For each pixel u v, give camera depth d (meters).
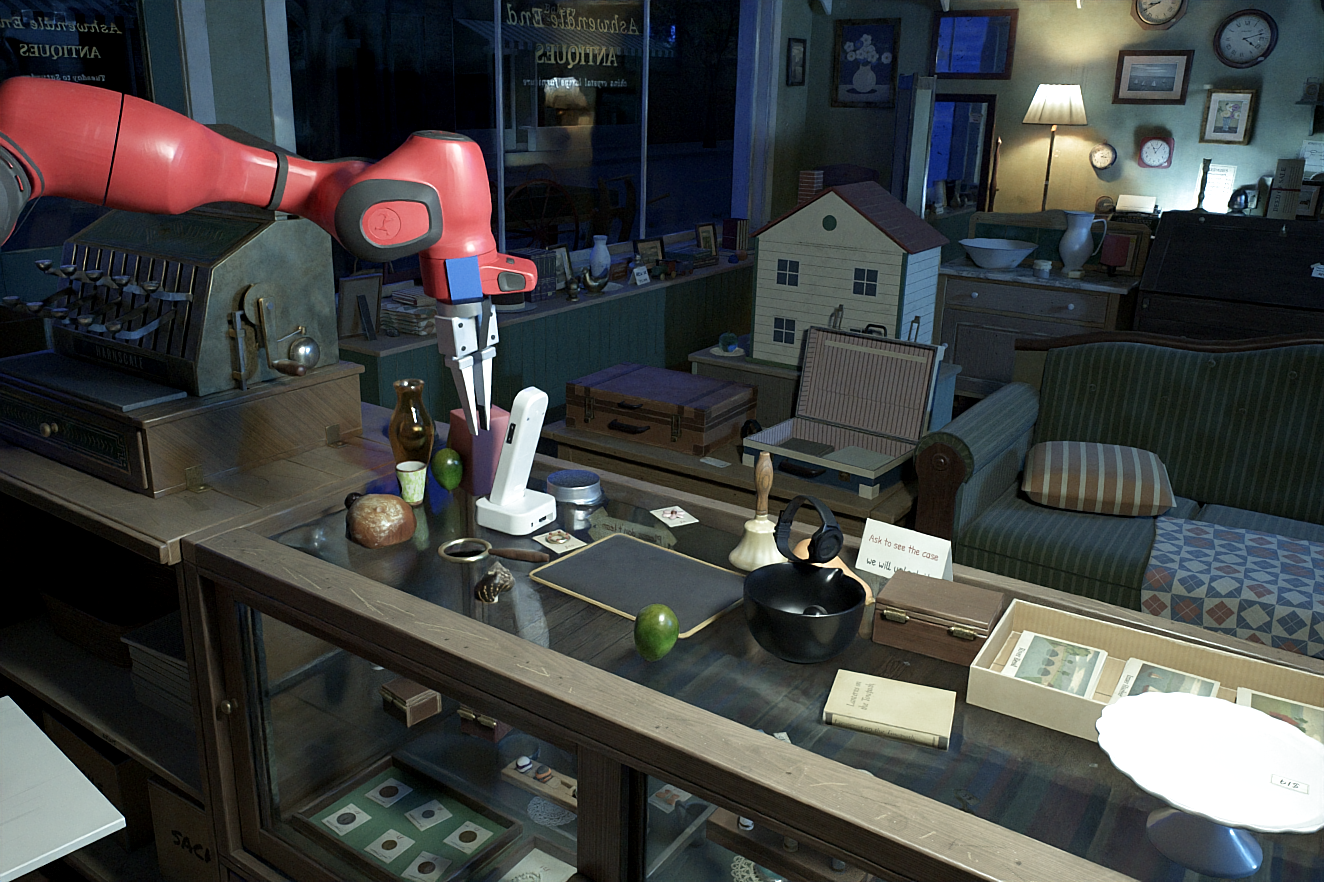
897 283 3.404
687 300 6.247
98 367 1.877
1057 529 2.832
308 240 1.865
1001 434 3.020
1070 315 4.707
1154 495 2.801
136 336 1.728
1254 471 2.999
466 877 1.632
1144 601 2.627
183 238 1.846
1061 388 3.267
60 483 1.733
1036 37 6.923
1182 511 2.953
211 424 1.729
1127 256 4.854
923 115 5.359
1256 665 1.161
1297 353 2.919
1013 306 4.841
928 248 3.444
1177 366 3.081
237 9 4.067
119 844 2.093
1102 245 4.899
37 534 2.214
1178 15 6.396
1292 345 2.952
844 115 7.795
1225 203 6.521
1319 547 2.705
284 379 1.859
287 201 1.195
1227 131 6.409
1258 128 6.336
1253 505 3.004
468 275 1.187
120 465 1.697
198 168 1.051
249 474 1.785
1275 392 2.950
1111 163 6.803
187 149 1.034
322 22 7.235
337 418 1.941
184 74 3.943
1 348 2.269
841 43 7.671
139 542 1.548
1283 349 2.949
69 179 0.996
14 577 2.191
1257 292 4.226
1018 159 7.164
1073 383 3.250
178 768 1.755
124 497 1.679
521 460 1.568
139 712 1.908
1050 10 6.838
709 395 3.504
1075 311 4.691
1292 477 2.945
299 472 1.797
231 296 1.761
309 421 1.891
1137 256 4.822
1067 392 3.260
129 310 1.849
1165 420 3.110
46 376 1.816
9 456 1.852
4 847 1.074
